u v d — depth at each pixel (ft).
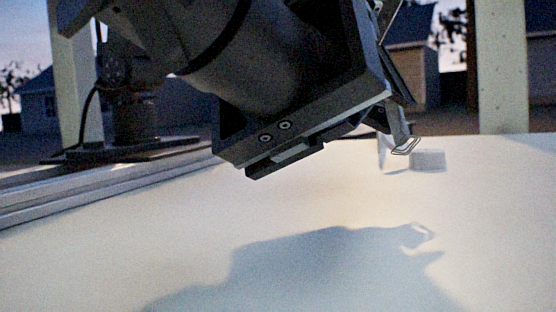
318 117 0.775
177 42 0.616
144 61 2.076
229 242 1.030
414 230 1.011
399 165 1.898
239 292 0.755
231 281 0.804
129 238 1.131
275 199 1.436
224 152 0.850
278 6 0.688
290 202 1.378
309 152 0.840
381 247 0.918
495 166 1.698
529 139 2.385
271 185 1.679
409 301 0.674
